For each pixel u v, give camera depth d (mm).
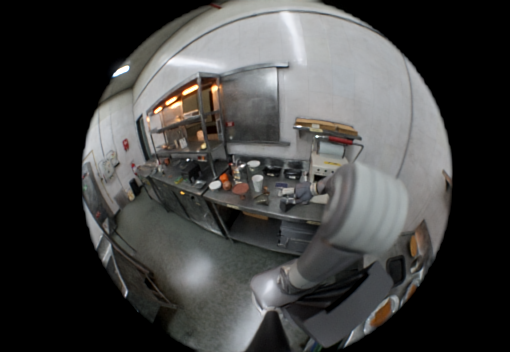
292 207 799
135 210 1675
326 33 325
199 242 1388
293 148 1108
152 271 765
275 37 497
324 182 476
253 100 915
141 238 1156
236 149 1298
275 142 1086
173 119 957
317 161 821
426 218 236
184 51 604
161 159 1796
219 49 634
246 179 1014
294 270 233
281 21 332
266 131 1055
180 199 1308
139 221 1454
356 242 85
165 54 558
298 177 1030
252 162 1167
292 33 431
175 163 1523
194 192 958
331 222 104
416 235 302
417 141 400
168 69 780
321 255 138
